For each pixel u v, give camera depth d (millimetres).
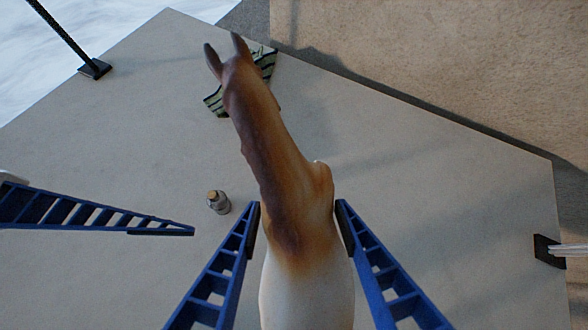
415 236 470
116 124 519
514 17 429
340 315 87
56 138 490
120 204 441
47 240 402
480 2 433
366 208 487
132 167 477
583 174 631
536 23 422
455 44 509
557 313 430
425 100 662
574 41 419
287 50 737
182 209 449
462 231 485
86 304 367
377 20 541
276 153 79
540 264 470
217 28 705
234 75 76
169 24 691
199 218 444
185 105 562
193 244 422
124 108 541
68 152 478
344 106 612
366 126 588
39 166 459
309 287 88
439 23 490
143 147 500
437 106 660
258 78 82
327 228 96
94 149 487
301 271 89
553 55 449
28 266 382
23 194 104
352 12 551
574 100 496
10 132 485
